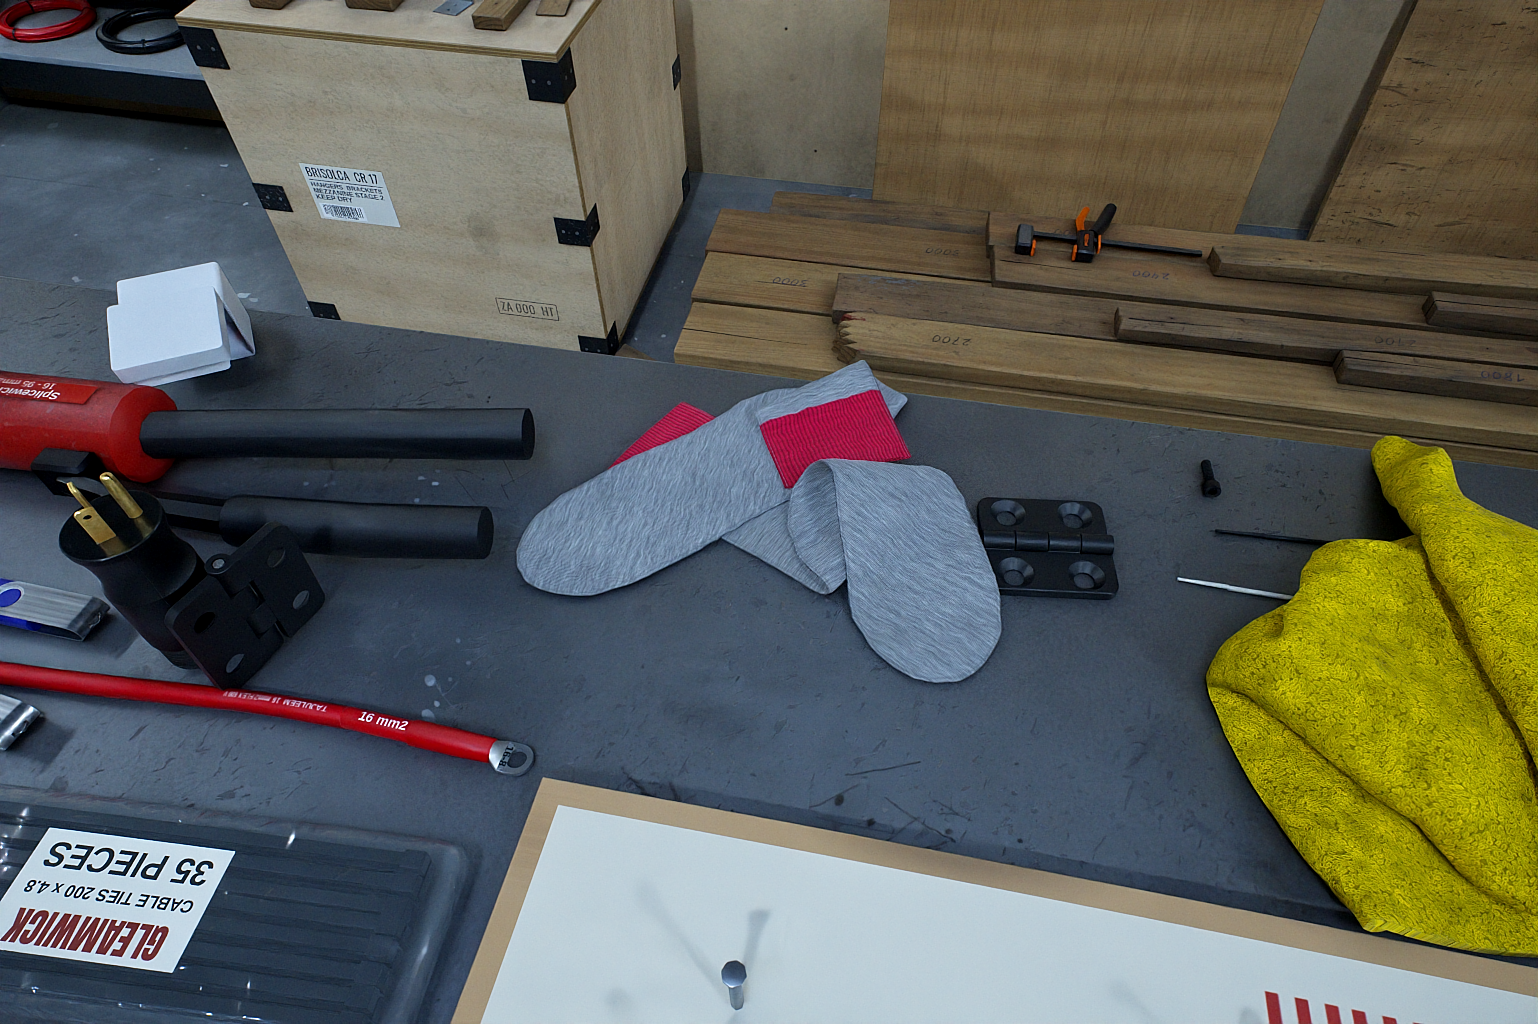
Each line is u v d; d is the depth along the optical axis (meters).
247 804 0.377
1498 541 0.388
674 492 0.475
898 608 0.432
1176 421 1.646
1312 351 1.643
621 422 0.515
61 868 0.342
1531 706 0.348
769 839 0.350
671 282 2.083
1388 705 0.358
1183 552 0.456
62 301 0.584
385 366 0.545
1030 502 0.469
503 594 0.442
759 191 2.318
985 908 0.334
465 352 0.553
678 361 1.756
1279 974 0.320
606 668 0.416
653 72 1.853
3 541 0.463
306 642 0.425
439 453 0.471
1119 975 0.320
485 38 1.426
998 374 1.655
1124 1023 0.311
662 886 0.339
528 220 1.626
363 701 0.406
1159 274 1.820
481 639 0.426
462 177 1.587
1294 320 1.727
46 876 0.341
